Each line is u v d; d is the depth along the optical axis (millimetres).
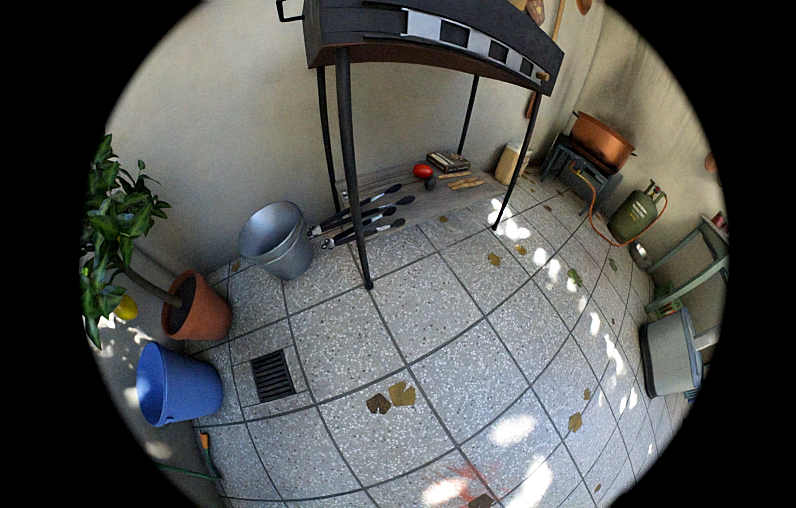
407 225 455
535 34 117
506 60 170
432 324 512
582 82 570
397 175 586
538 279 608
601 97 527
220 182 372
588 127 573
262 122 334
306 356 432
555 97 675
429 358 453
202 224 410
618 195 812
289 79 280
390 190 511
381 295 562
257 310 493
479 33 123
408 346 473
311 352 441
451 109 594
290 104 342
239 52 137
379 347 468
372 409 363
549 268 640
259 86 248
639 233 615
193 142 226
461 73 458
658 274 550
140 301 188
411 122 585
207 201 377
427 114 579
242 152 360
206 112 199
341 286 573
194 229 395
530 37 125
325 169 583
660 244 508
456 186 547
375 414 356
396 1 72
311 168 549
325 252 648
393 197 515
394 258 644
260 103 288
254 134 345
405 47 138
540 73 191
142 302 197
